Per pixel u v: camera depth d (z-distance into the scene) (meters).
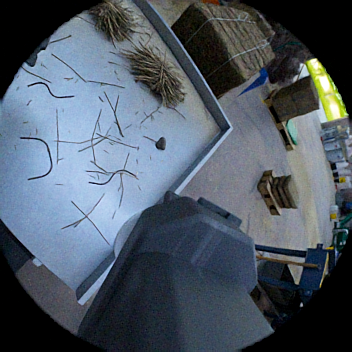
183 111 0.549
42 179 0.299
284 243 2.647
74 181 0.334
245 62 0.760
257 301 1.989
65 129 0.336
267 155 2.673
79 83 0.364
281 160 3.030
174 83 0.485
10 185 0.264
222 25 0.704
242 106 2.427
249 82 1.550
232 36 0.732
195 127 0.571
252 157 2.354
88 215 0.340
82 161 0.348
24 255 0.677
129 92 0.440
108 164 0.381
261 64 0.892
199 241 0.055
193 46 0.757
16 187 0.270
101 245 0.345
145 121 0.456
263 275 1.555
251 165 2.302
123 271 0.054
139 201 0.412
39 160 0.300
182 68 0.581
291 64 2.865
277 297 1.508
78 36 0.371
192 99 0.584
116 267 0.062
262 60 0.916
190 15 0.660
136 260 0.051
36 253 0.273
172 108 0.519
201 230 0.054
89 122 0.368
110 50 0.422
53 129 0.322
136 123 0.439
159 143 0.454
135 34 0.480
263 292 1.526
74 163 0.338
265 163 2.582
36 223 0.282
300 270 3.044
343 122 6.523
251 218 2.114
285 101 2.716
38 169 0.297
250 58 0.819
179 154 0.510
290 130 3.131
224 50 0.690
